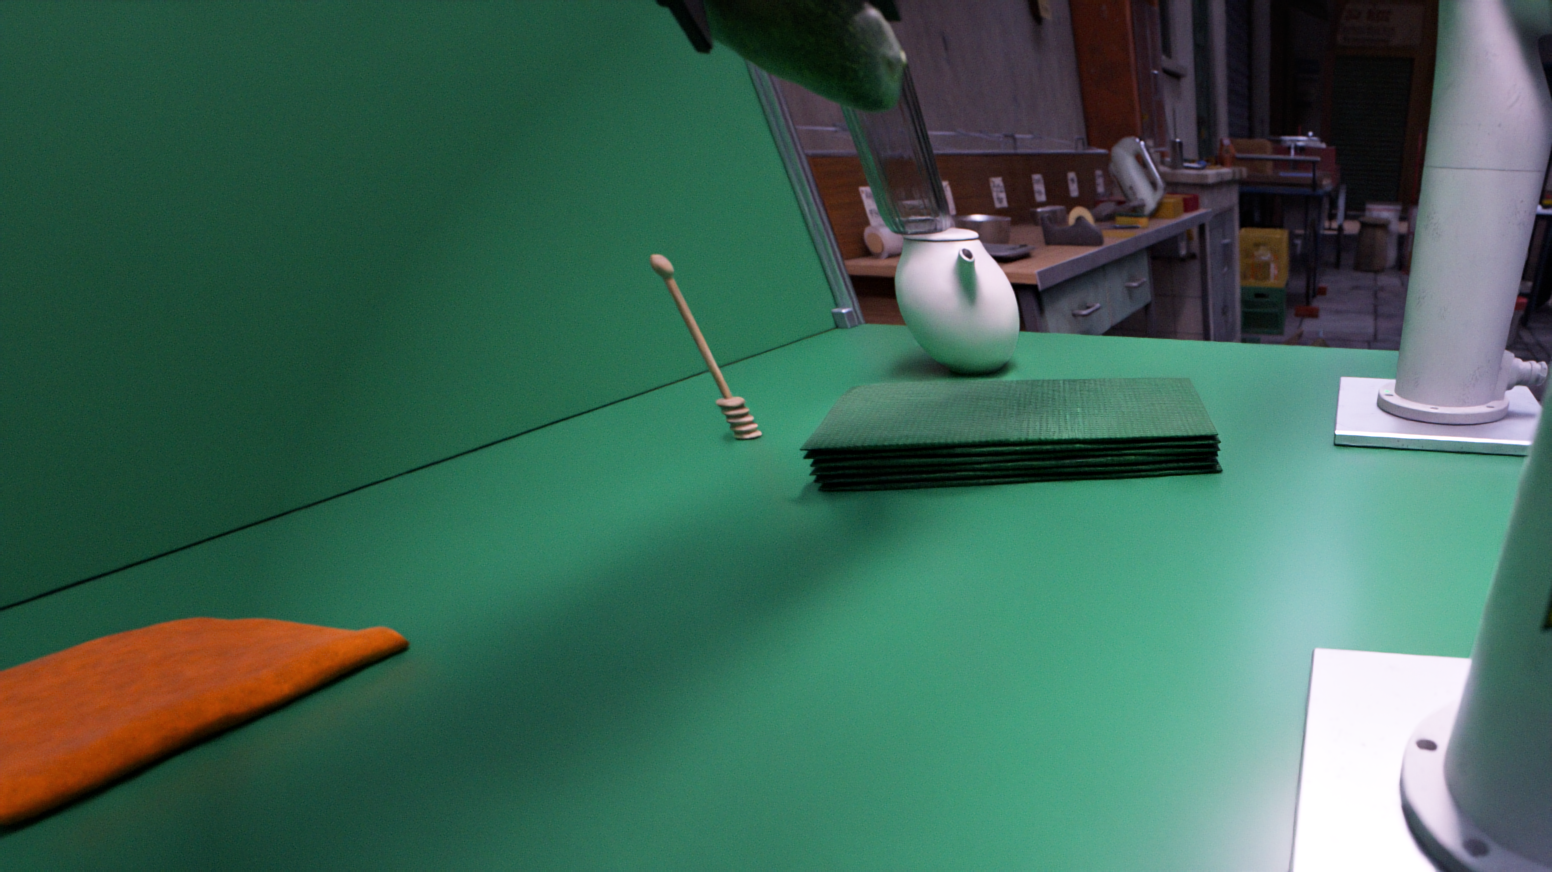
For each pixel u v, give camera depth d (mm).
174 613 326
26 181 321
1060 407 513
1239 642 335
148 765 251
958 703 292
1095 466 483
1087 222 1651
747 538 403
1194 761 269
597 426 542
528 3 506
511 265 508
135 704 260
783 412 583
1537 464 156
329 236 417
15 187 318
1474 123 453
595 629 326
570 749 264
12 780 226
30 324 325
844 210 1358
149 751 247
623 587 356
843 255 1369
